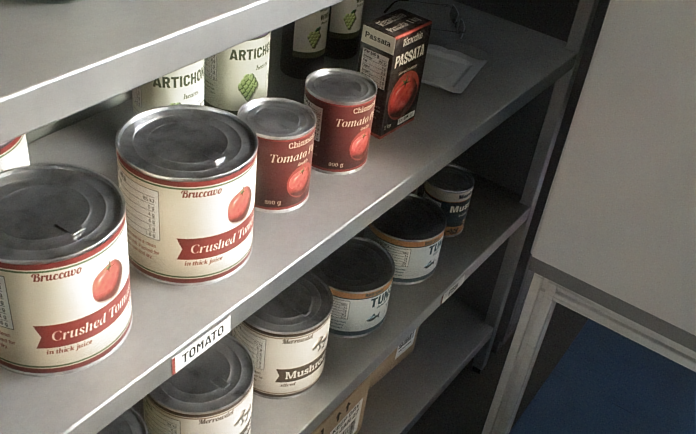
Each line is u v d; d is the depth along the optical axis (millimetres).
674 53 1123
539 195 1926
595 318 1417
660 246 1265
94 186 830
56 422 773
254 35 737
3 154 873
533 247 1414
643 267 1299
